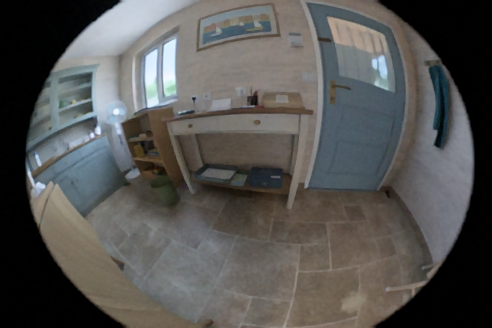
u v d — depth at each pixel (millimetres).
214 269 474
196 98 927
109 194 953
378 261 286
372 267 272
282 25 419
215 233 731
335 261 433
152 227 705
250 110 577
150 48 703
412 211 406
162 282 310
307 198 1013
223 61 710
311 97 731
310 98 737
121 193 1045
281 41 525
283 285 365
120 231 564
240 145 1088
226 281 404
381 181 861
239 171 1147
